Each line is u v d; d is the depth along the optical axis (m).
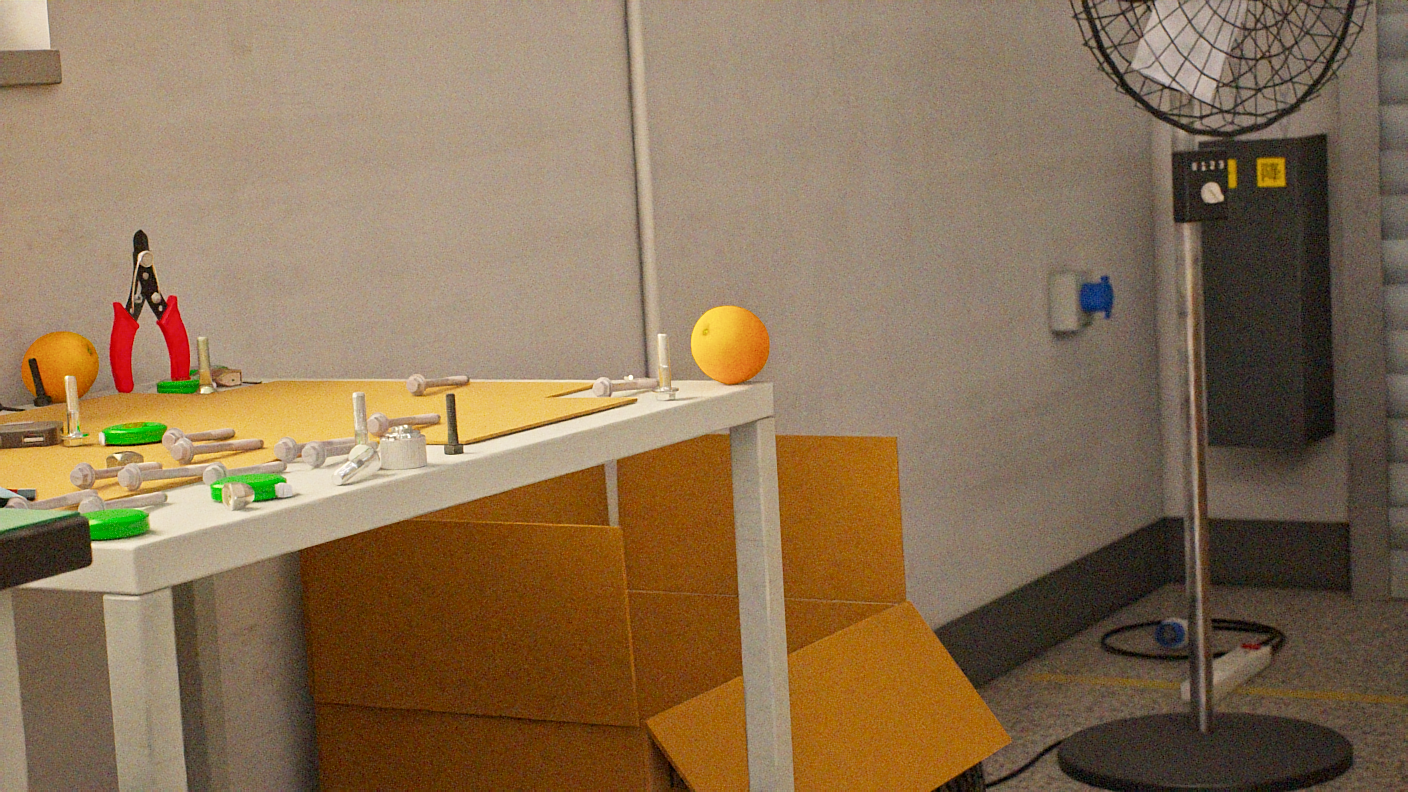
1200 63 3.558
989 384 4.359
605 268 3.304
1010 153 4.425
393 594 2.642
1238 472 5.023
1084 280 4.590
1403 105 4.739
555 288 3.204
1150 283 5.024
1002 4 4.388
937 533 4.185
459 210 3.025
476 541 2.582
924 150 4.126
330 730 2.715
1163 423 5.084
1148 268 5.013
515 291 3.128
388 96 2.904
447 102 3.002
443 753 2.647
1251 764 3.651
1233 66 4.801
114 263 2.525
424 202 2.965
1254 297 4.755
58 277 2.459
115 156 2.525
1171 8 3.557
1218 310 4.791
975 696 3.003
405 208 2.934
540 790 2.595
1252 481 5.012
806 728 2.713
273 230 2.733
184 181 2.612
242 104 2.688
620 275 3.335
